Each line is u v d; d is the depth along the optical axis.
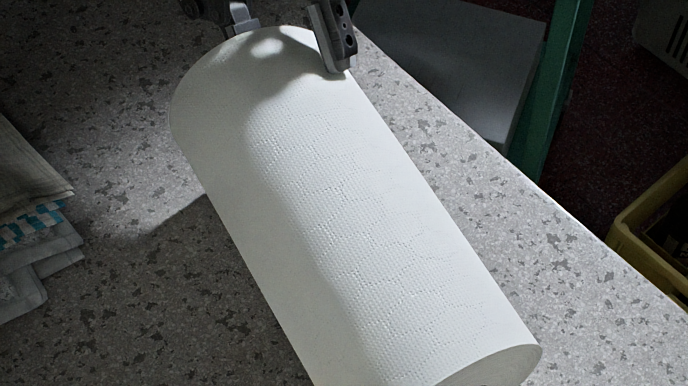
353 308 0.391
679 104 1.738
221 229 0.528
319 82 0.452
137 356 0.487
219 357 0.488
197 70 0.456
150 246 0.521
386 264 0.395
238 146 0.436
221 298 0.506
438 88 1.326
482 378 0.401
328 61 0.458
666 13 1.647
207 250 0.521
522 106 1.416
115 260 0.515
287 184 0.419
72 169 0.545
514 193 0.549
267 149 0.428
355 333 0.388
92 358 0.485
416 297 0.388
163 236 0.524
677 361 0.497
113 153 0.552
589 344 0.500
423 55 1.356
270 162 0.426
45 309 0.499
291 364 0.487
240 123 0.438
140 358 0.486
